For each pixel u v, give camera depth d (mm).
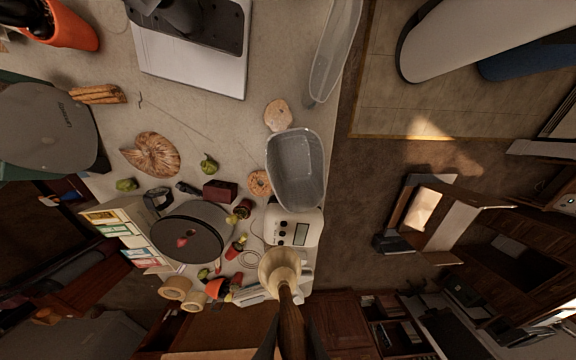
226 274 581
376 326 1855
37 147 223
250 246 505
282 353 86
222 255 521
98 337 1808
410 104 938
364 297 2074
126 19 222
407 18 731
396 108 946
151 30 221
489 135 1071
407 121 991
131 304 2020
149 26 212
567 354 1237
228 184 360
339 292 2034
